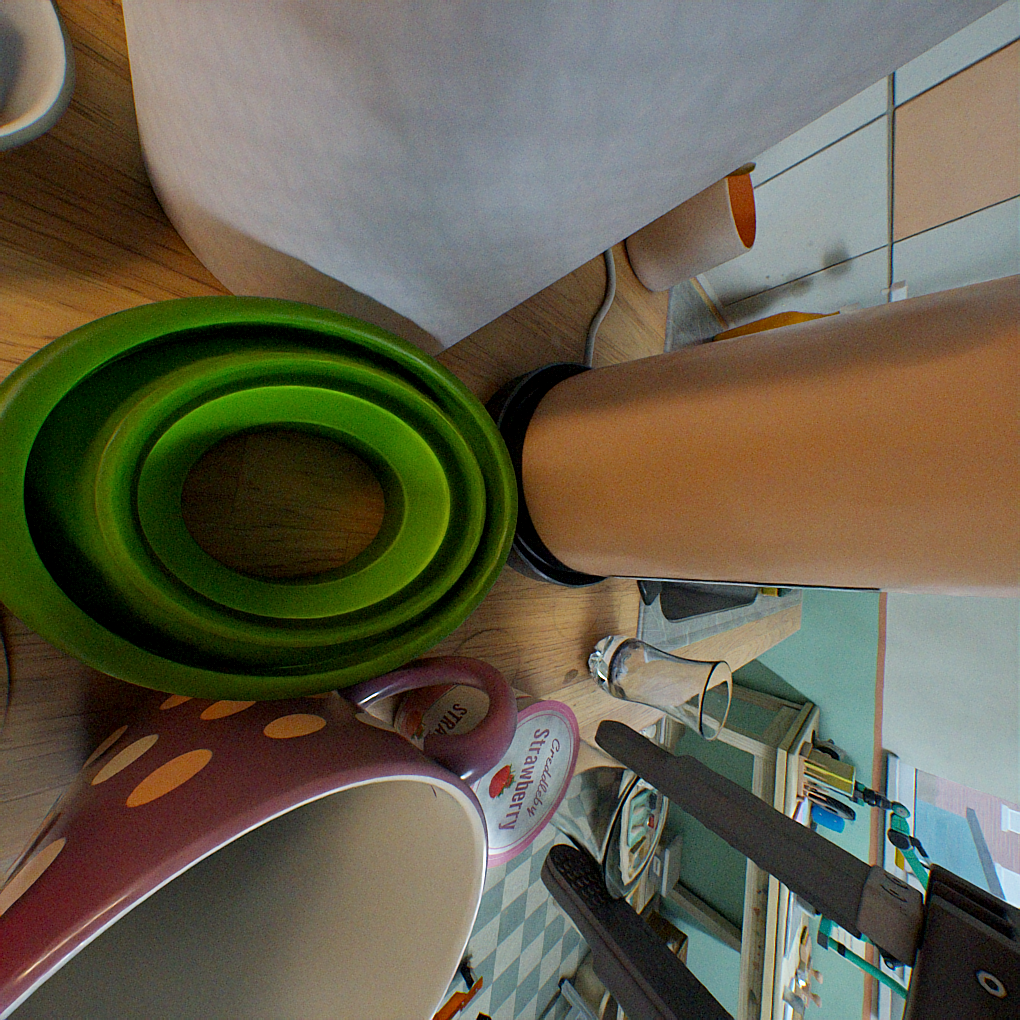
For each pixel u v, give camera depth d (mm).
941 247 352
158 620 74
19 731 98
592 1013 1655
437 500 142
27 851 67
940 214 320
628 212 82
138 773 70
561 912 1679
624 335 308
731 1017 118
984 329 89
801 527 115
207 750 71
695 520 134
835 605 1582
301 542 143
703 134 63
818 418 103
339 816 115
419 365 106
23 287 96
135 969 81
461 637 198
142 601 71
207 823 52
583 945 1911
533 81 55
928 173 288
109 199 106
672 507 137
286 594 114
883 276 393
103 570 68
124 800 63
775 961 1109
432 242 87
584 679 281
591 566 192
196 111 76
